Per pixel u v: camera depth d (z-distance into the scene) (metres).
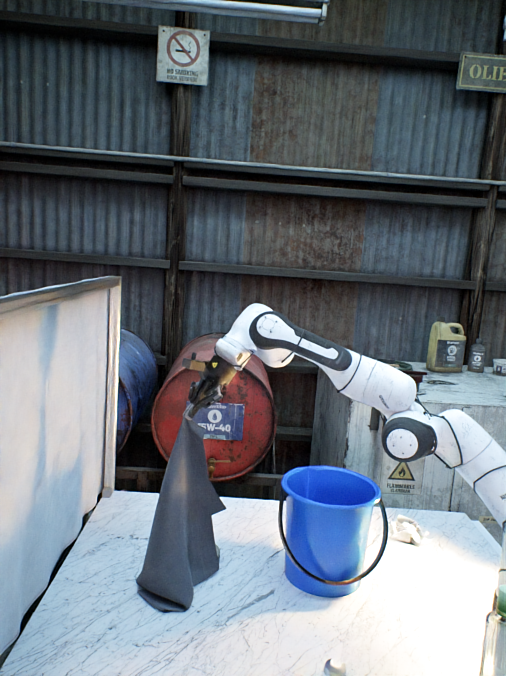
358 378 1.339
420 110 3.491
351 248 3.610
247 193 3.527
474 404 2.554
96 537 1.712
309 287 3.634
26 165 3.307
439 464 2.599
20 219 3.503
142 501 1.966
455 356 3.239
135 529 1.774
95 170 3.325
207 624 1.357
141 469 2.763
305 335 1.350
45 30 3.287
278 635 1.337
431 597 1.532
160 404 2.621
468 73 3.310
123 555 1.625
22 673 1.174
